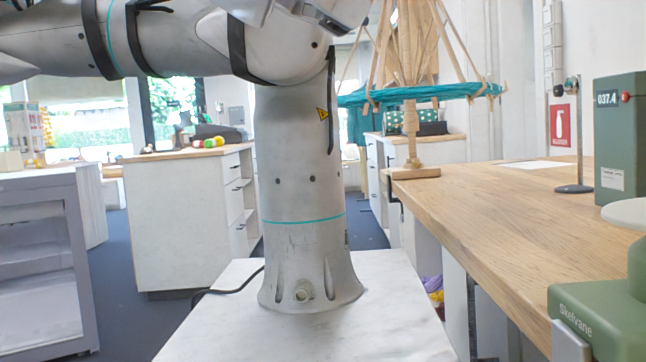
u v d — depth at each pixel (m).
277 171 0.662
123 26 0.597
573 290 0.361
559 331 0.344
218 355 0.556
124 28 0.597
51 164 4.231
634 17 1.274
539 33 1.807
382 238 4.282
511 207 0.835
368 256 0.911
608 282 0.371
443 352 0.520
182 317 2.801
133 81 7.883
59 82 7.891
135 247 3.045
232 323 0.645
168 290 3.115
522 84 2.705
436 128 2.985
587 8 1.495
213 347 0.577
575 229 0.655
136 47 0.597
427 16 3.450
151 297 3.123
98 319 2.876
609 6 1.381
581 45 1.546
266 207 0.686
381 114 5.571
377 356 0.523
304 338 0.582
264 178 0.679
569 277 0.475
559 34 1.663
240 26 0.567
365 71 7.801
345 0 0.262
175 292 3.116
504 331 0.726
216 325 0.643
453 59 1.177
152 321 2.777
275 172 0.664
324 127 0.663
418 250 1.640
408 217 2.987
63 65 0.629
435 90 1.119
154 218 3.021
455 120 3.154
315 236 0.667
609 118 0.737
